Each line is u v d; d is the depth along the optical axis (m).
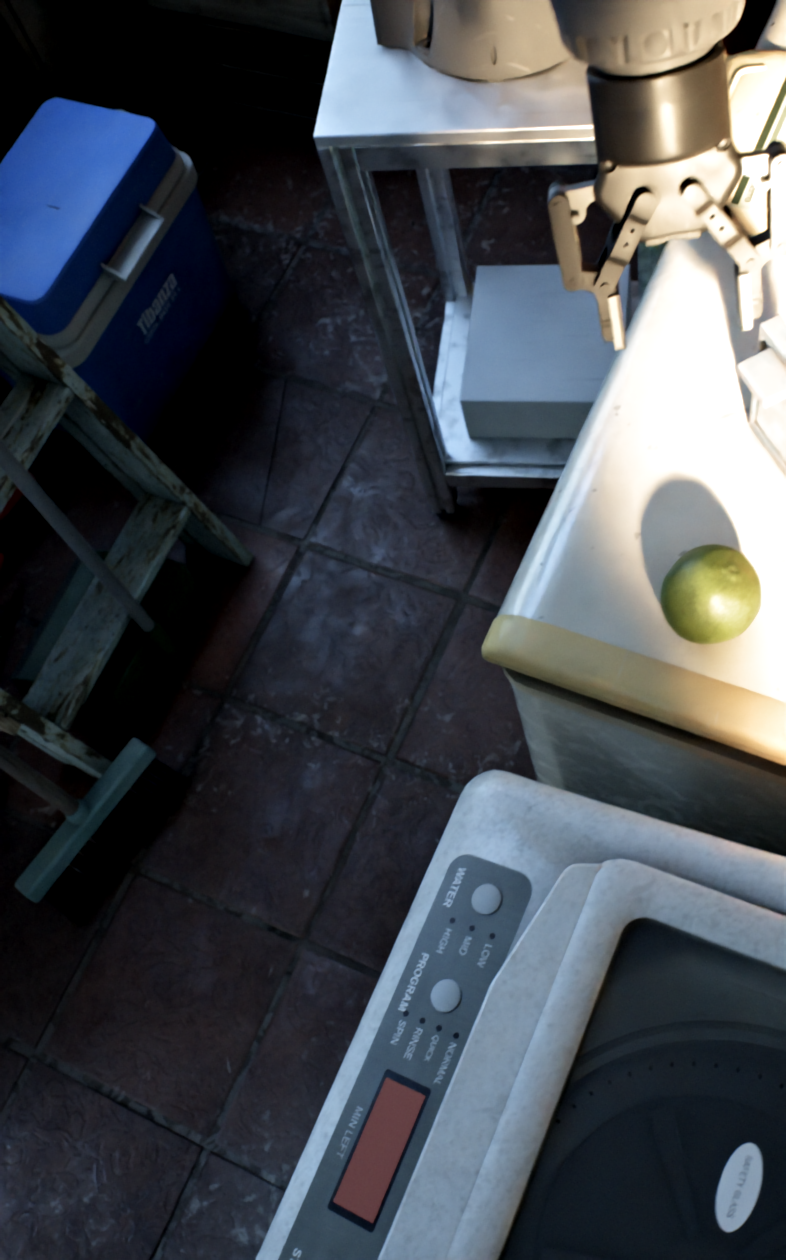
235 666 1.996
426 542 2.034
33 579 2.131
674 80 0.639
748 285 0.732
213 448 2.186
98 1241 1.660
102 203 1.897
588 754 1.086
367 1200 0.785
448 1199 0.742
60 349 1.914
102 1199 1.682
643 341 1.046
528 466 1.901
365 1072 0.826
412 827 1.833
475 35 1.272
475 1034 0.781
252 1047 1.738
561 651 0.934
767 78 1.135
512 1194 0.735
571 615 0.947
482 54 1.284
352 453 2.136
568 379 1.822
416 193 2.362
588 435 1.023
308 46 2.218
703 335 1.035
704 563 0.865
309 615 2.013
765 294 1.042
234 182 2.454
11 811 1.954
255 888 1.832
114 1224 1.666
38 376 1.715
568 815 0.866
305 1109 1.689
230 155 2.487
